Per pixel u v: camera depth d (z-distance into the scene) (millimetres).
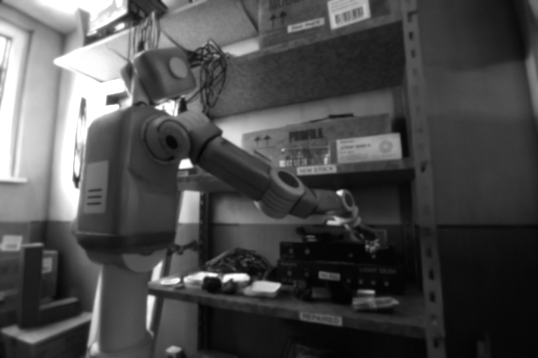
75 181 1640
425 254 579
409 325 578
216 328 1211
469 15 939
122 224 446
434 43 977
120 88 1560
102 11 1400
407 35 644
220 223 1263
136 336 490
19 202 1702
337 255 868
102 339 468
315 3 805
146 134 494
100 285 488
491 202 856
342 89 1035
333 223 678
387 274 794
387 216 978
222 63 868
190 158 485
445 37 964
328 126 989
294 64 855
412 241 929
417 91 983
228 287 810
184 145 464
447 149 923
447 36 961
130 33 1184
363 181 876
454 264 877
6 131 1694
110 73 1622
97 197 476
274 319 1106
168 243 524
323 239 879
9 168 1717
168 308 1333
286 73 911
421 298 749
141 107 502
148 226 484
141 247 474
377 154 671
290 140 1044
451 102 934
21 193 1715
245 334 1150
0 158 1658
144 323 512
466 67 926
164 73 555
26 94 1771
